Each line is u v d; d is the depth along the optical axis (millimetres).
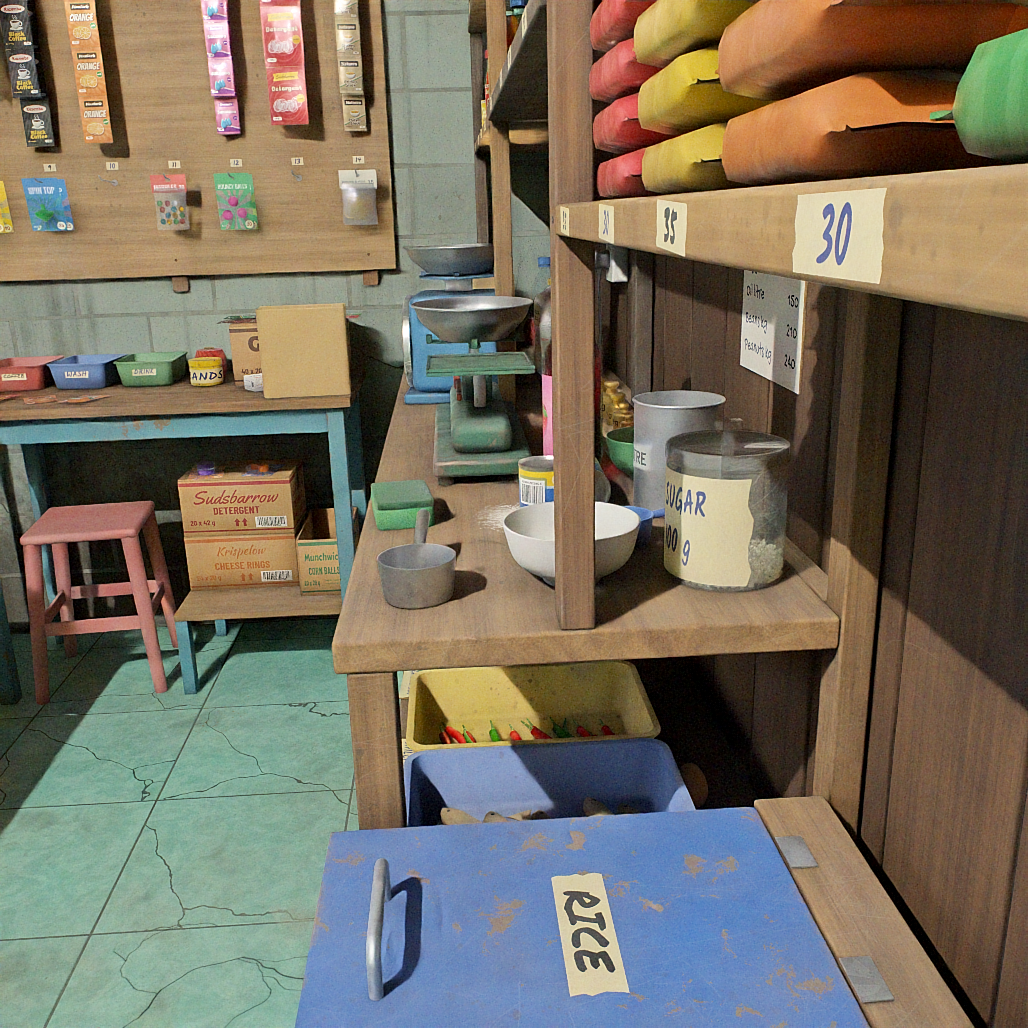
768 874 783
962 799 724
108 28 2433
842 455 828
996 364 654
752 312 1157
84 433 2300
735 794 1211
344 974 692
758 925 728
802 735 1058
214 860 1851
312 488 2833
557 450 789
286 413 2315
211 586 2589
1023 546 632
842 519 834
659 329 1695
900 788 829
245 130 2519
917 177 172
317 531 2772
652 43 465
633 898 760
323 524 2768
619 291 2081
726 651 846
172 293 2654
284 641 2802
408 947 716
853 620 845
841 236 202
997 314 149
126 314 2665
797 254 228
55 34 2429
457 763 1180
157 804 2034
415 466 1391
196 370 2483
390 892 765
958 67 281
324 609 2451
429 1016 654
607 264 1976
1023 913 650
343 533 2398
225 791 2073
